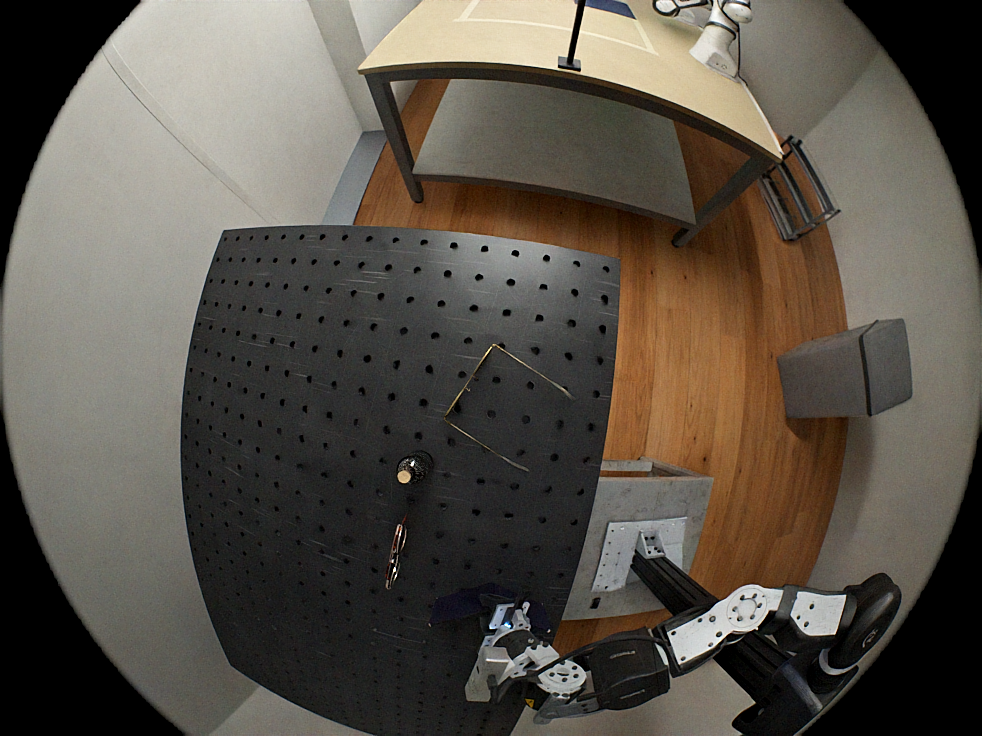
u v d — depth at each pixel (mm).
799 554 1030
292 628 390
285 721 294
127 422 322
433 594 421
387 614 410
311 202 1208
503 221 1337
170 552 363
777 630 126
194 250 502
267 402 471
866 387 606
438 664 389
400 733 324
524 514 445
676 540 677
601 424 467
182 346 512
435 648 398
